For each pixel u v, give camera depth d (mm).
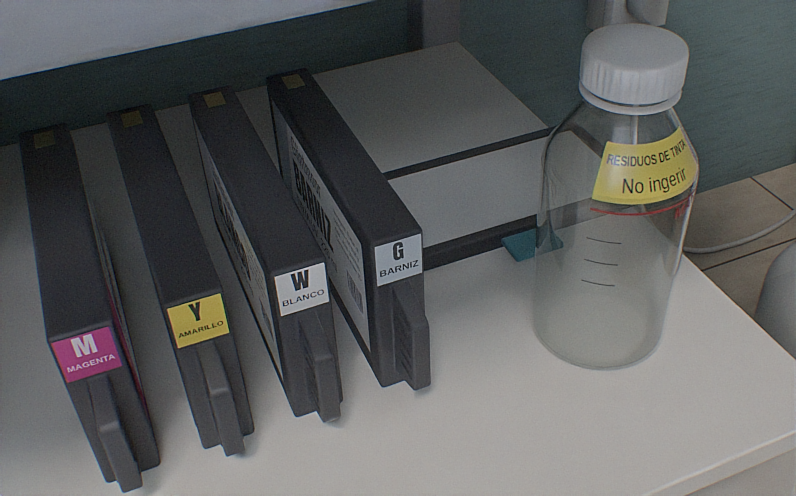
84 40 143
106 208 573
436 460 408
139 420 388
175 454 416
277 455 414
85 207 413
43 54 142
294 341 398
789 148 1273
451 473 402
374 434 421
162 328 483
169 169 434
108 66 800
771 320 778
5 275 524
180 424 430
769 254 1143
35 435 428
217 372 370
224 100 485
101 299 361
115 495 400
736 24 1086
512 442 415
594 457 406
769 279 778
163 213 406
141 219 403
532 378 445
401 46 912
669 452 407
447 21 829
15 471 412
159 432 427
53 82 789
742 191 1252
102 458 393
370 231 390
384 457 411
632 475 398
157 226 398
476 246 517
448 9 822
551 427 421
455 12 827
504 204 543
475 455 410
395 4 881
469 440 416
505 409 430
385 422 427
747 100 1176
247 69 857
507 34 957
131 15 144
